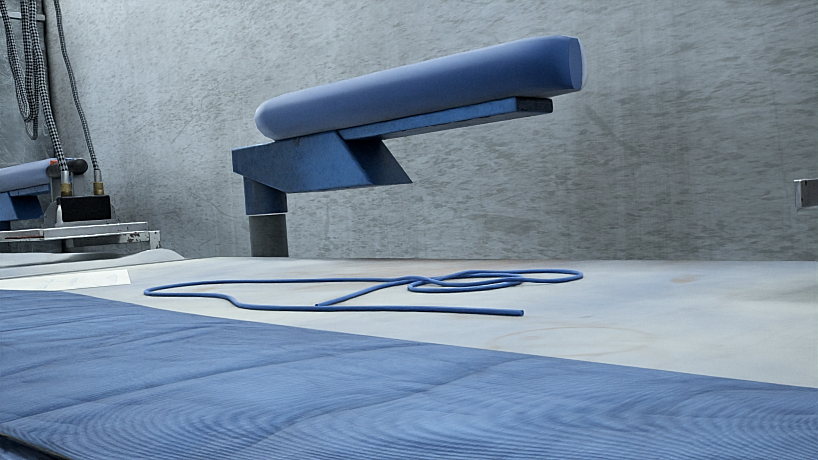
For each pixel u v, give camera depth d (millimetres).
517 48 911
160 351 358
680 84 1071
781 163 981
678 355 329
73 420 249
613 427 198
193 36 2031
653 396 225
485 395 238
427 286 664
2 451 240
